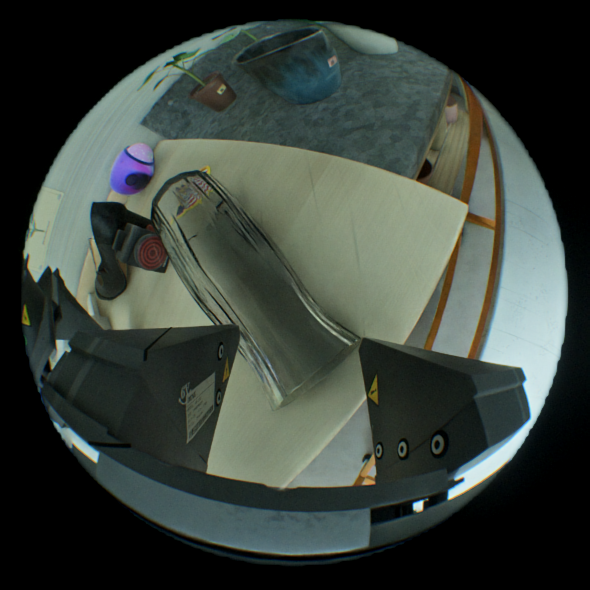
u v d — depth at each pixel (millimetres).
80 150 275
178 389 54
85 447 184
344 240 180
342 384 164
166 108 376
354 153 231
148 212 355
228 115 368
